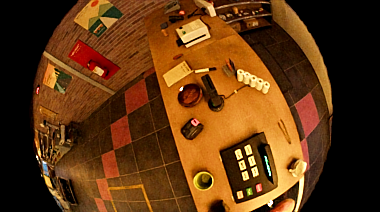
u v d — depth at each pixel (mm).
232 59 749
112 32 1387
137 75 2415
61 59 1166
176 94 838
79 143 2931
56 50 908
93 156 2480
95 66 1622
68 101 2093
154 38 1101
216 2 1255
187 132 644
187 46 888
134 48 1832
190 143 726
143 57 2072
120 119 2324
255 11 1305
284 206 327
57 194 1804
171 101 839
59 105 1997
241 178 525
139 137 2047
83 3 541
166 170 1737
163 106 2010
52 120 2209
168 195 1624
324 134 767
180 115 791
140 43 1786
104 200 2072
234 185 536
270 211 403
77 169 2804
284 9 788
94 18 988
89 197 2335
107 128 2436
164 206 1594
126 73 2259
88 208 2313
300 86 1217
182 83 842
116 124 2341
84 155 2685
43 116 1778
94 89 2242
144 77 2341
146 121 2067
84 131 2888
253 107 637
